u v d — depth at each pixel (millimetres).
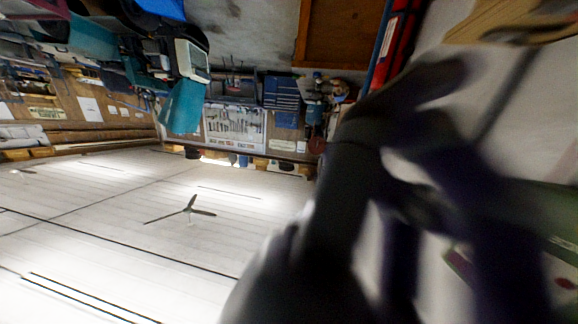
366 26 827
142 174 5204
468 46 393
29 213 2948
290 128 4005
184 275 2144
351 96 1209
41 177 4293
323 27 867
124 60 1921
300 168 4634
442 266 365
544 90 248
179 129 2220
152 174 5285
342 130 56
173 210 3513
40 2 681
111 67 2039
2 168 4549
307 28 850
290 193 5027
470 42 248
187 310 1771
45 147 5074
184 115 2140
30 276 1874
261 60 3074
